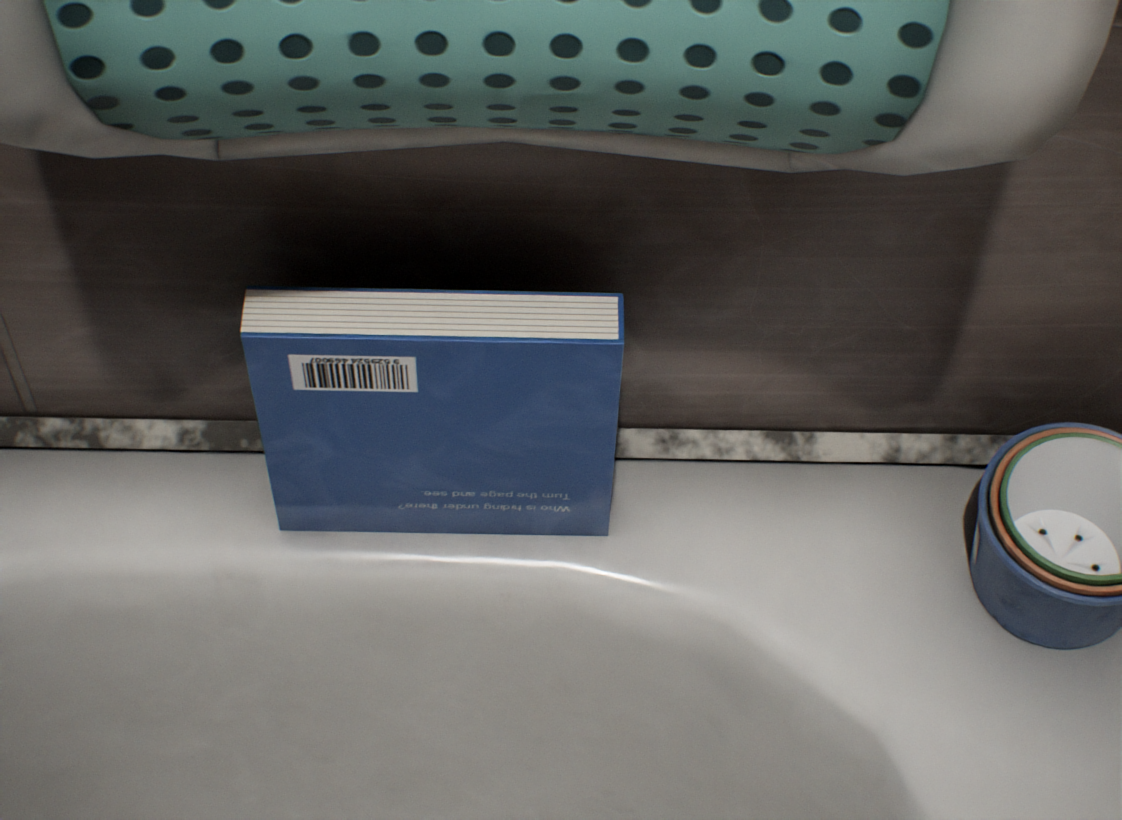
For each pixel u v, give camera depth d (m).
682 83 0.463
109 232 0.664
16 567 0.734
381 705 0.813
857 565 0.742
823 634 0.725
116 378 0.739
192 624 0.762
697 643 0.746
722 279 0.685
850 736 0.720
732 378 0.737
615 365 0.649
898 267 0.678
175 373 0.736
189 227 0.661
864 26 0.436
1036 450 0.711
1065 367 0.730
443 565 0.739
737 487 0.761
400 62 0.457
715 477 0.763
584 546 0.744
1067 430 0.715
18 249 0.672
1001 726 0.705
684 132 0.506
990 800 0.689
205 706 0.813
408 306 0.645
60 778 0.847
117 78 0.449
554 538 0.745
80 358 0.728
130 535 0.741
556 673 0.788
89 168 0.636
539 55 0.454
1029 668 0.719
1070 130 0.618
